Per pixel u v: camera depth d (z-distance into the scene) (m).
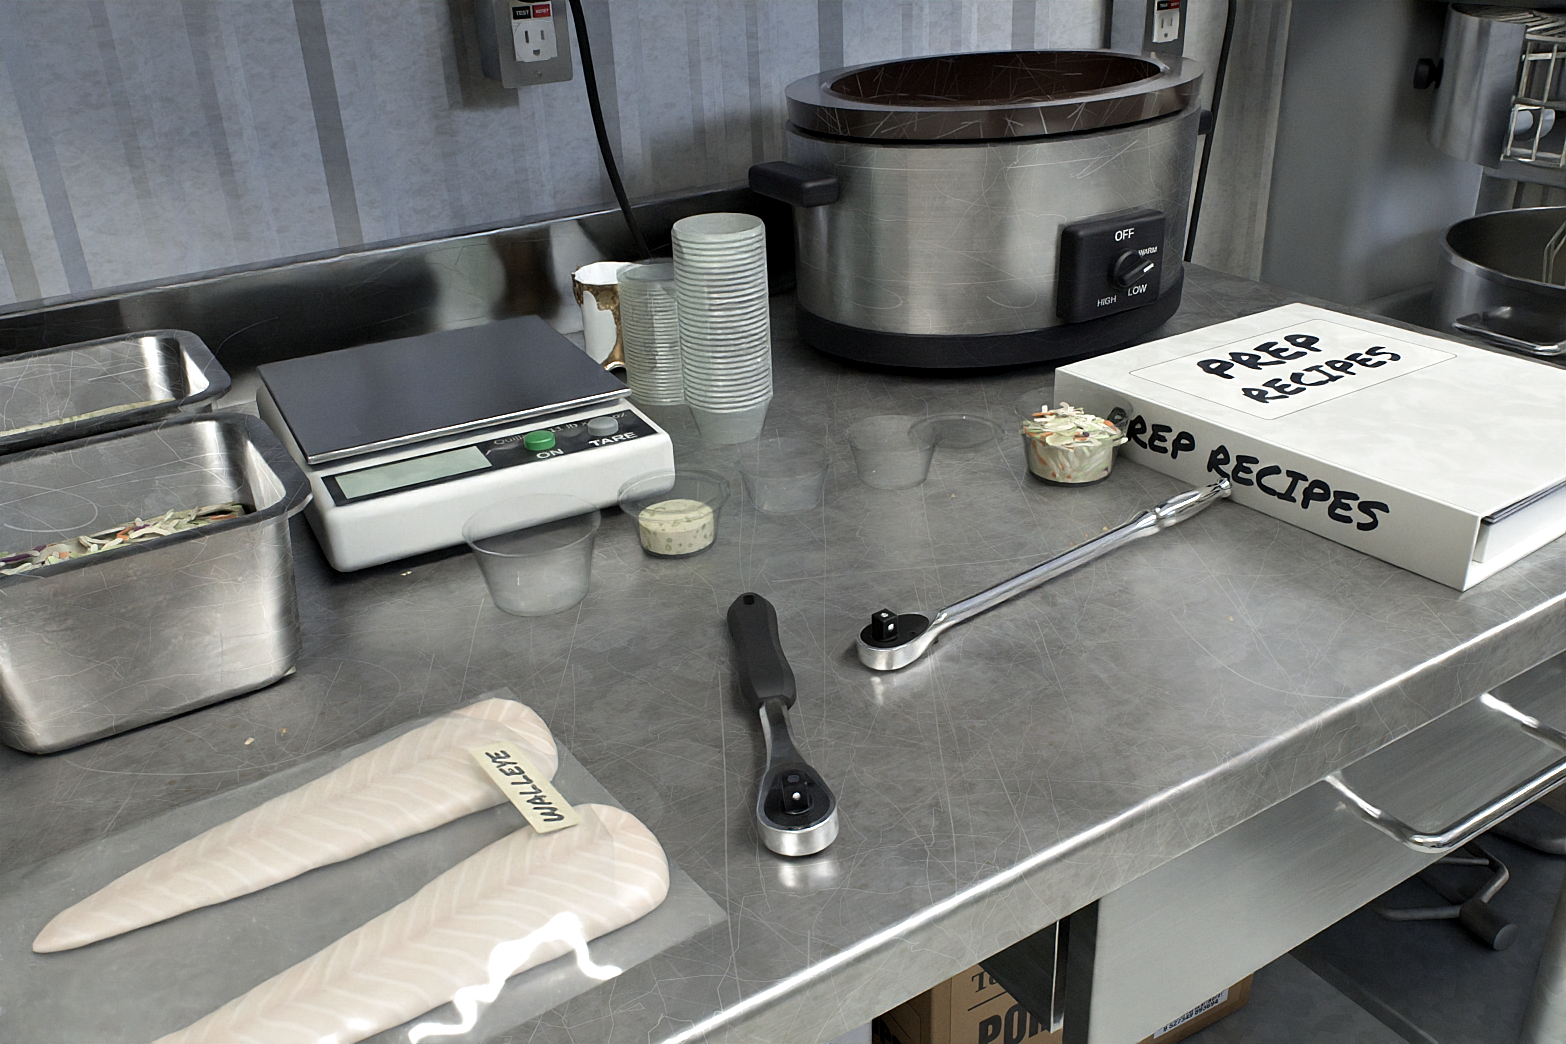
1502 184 1.733
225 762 0.612
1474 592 0.707
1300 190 1.433
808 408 0.976
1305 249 1.447
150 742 0.628
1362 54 1.330
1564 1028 1.077
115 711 0.620
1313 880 0.708
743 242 1.209
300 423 0.816
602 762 0.602
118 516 0.713
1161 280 1.047
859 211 0.963
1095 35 1.397
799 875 0.530
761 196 1.202
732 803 0.572
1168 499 0.774
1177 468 0.841
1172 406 0.835
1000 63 1.149
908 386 1.008
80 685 0.606
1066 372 0.896
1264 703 0.624
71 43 0.923
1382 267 1.418
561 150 1.137
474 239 1.075
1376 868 0.742
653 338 1.059
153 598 0.607
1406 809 0.736
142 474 0.714
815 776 0.561
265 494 0.684
